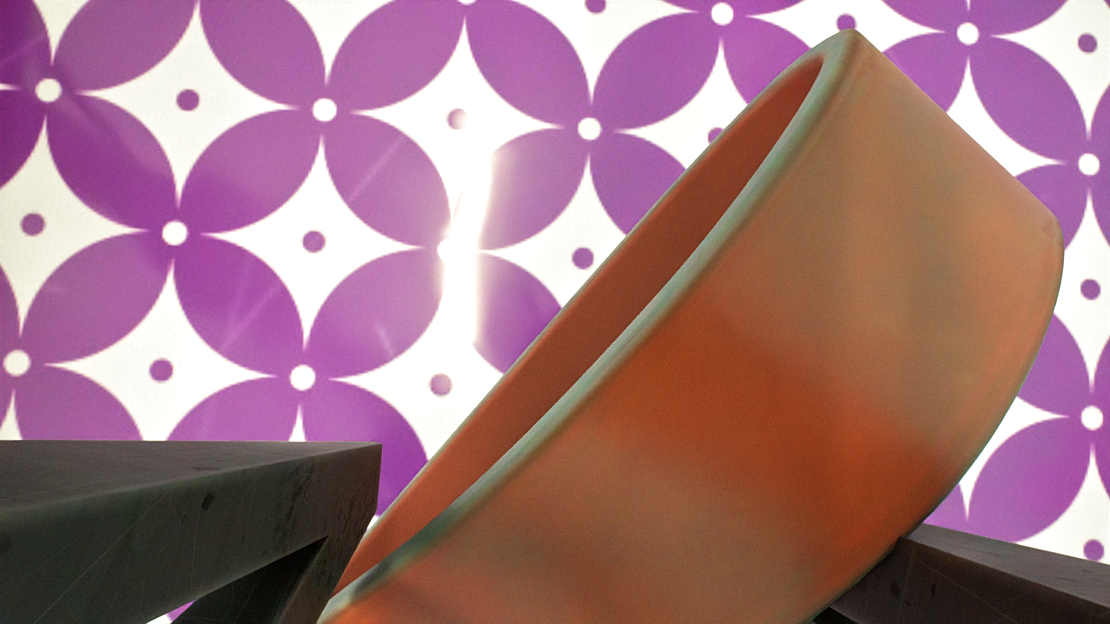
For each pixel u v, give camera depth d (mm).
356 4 259
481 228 255
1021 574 57
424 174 255
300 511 78
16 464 50
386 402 248
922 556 67
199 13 255
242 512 65
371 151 255
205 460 65
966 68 271
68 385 242
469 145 257
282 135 253
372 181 254
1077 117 272
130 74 252
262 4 257
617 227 258
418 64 258
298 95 255
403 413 248
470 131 258
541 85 261
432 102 258
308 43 257
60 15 252
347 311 250
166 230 248
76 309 244
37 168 247
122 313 245
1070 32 275
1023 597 55
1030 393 262
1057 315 265
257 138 253
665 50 264
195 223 249
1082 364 264
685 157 261
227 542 63
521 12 262
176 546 55
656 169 260
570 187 258
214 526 60
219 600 78
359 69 257
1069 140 271
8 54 250
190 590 58
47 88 250
